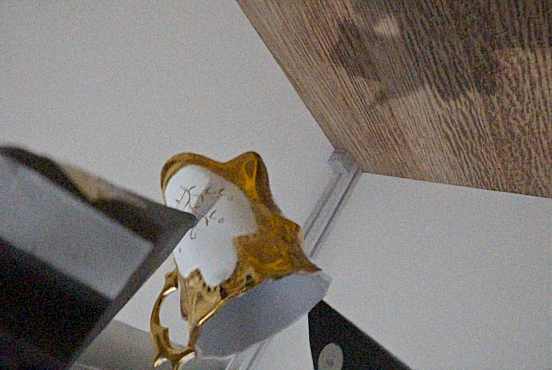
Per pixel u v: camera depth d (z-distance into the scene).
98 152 0.379
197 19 0.438
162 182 0.146
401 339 0.456
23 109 0.328
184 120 0.446
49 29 0.333
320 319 0.131
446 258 0.489
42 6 0.327
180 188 0.138
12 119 0.323
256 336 0.143
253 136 0.530
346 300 0.539
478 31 0.323
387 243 0.560
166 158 0.436
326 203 0.659
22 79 0.324
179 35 0.425
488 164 0.470
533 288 0.406
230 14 0.471
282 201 0.597
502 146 0.428
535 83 0.335
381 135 0.552
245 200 0.131
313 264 0.118
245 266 0.109
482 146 0.447
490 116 0.399
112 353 0.423
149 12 0.396
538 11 0.281
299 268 0.109
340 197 0.651
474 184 0.525
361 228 0.610
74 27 0.347
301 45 0.477
